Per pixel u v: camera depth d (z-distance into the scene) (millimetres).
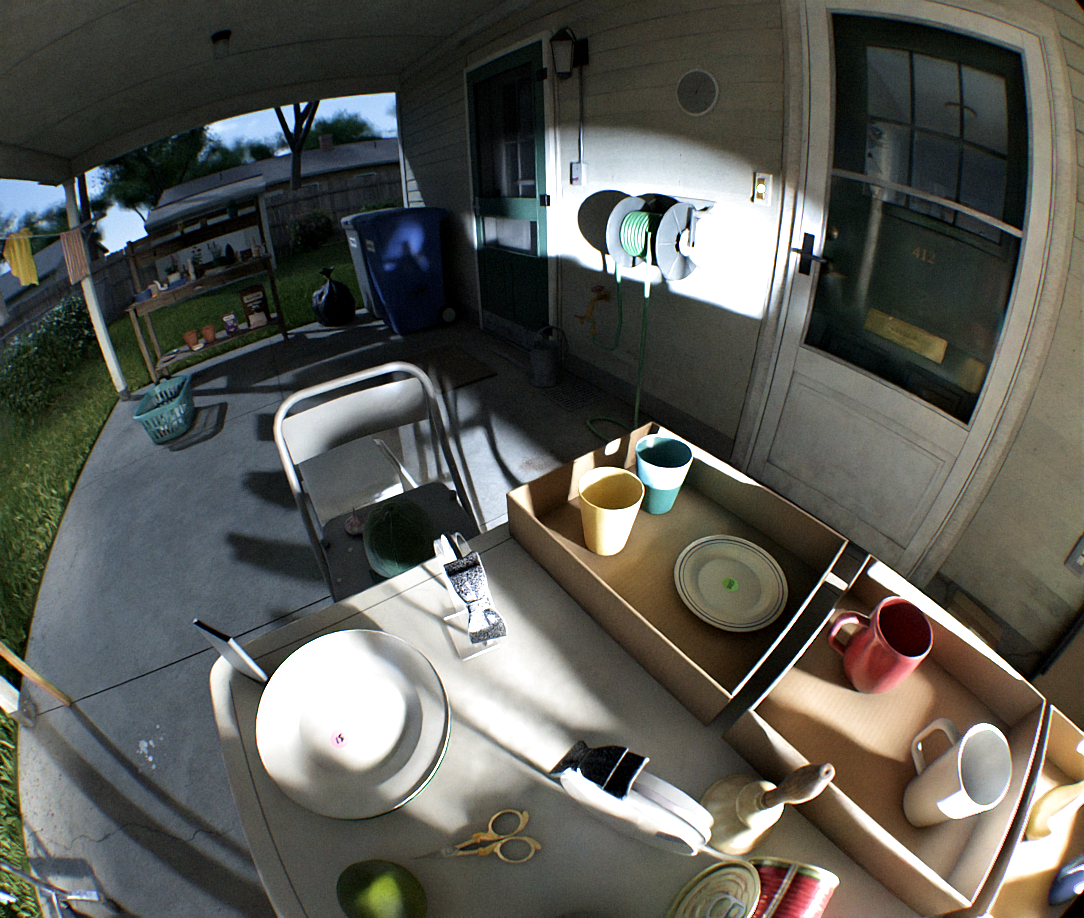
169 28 846
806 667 376
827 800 221
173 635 1132
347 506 1246
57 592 1151
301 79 2503
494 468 1921
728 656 405
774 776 277
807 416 1448
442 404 2421
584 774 236
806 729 318
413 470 1925
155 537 1530
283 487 1840
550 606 485
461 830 279
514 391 2517
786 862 176
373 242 2977
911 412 1062
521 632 457
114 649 1017
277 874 213
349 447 1452
